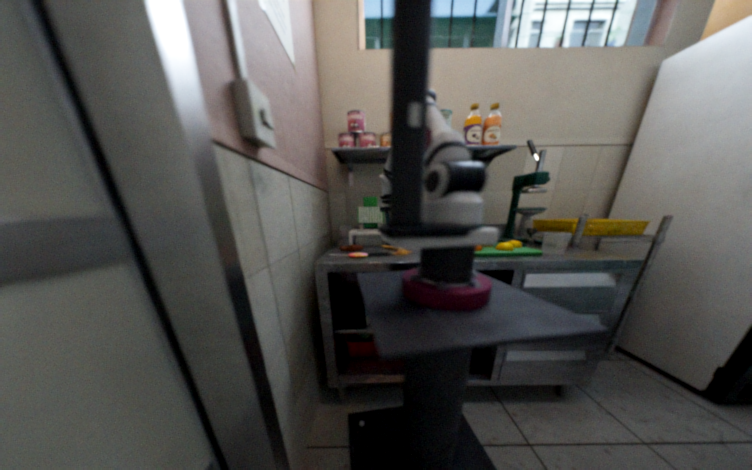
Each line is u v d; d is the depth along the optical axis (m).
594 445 0.701
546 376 0.796
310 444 0.716
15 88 0.207
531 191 0.868
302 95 0.741
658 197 0.977
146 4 0.215
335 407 0.849
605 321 0.716
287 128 0.595
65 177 0.239
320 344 0.918
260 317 0.429
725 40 0.785
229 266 0.328
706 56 0.830
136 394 0.306
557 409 0.829
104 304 0.272
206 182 0.285
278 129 0.535
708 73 0.826
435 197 0.355
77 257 0.243
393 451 0.683
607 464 0.649
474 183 0.327
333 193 1.177
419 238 0.321
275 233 0.505
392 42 0.251
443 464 0.507
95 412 0.261
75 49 0.227
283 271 0.548
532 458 0.667
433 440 0.476
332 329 0.723
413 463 0.535
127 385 0.295
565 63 0.988
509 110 1.049
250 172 0.404
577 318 0.321
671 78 0.927
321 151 1.021
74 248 0.240
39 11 0.218
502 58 0.981
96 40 0.225
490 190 1.174
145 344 0.320
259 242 0.431
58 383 0.231
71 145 0.245
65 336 0.237
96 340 0.263
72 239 0.239
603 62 0.987
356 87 1.016
